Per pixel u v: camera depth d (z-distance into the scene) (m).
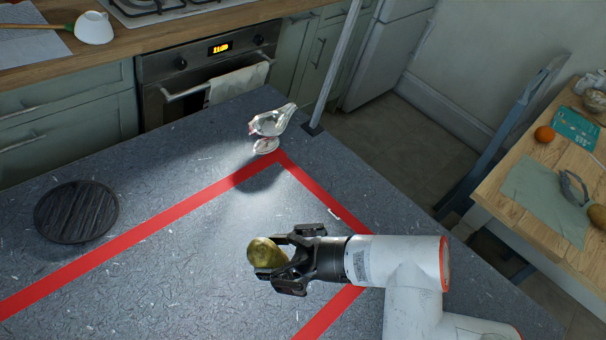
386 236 0.595
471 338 0.513
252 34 1.440
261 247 0.668
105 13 1.090
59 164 1.249
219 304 0.863
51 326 0.754
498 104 2.506
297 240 0.681
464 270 1.087
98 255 0.869
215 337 0.815
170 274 0.881
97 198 0.963
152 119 1.351
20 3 1.102
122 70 1.183
